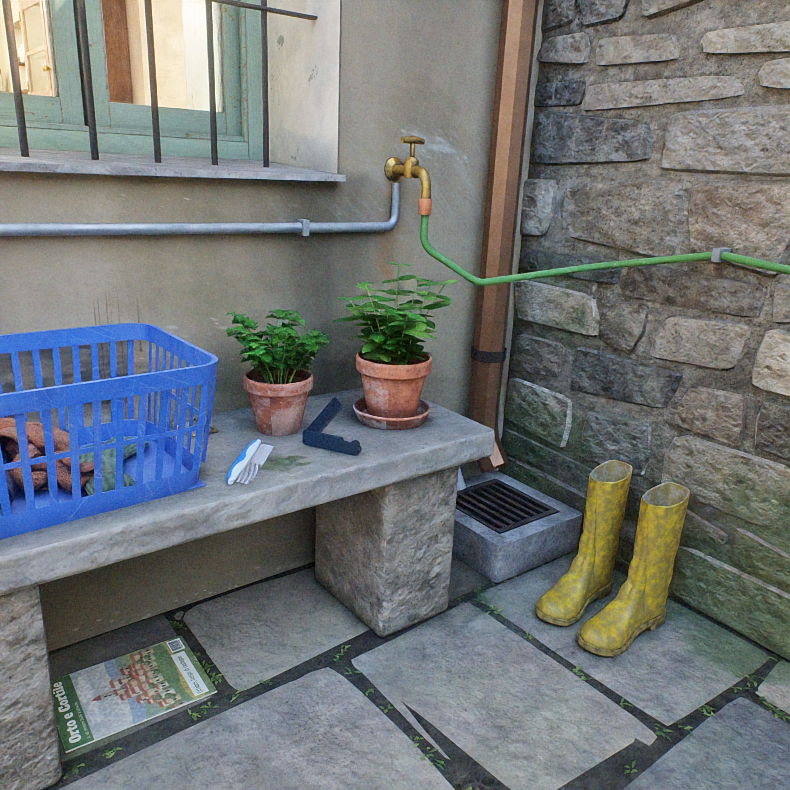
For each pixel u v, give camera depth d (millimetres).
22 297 1271
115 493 1106
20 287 1265
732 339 1545
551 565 1890
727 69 1479
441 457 1455
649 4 1581
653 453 1758
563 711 1386
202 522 1156
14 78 1262
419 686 1432
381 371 1456
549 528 1864
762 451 1542
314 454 1360
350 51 1523
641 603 1603
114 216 1327
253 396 1417
